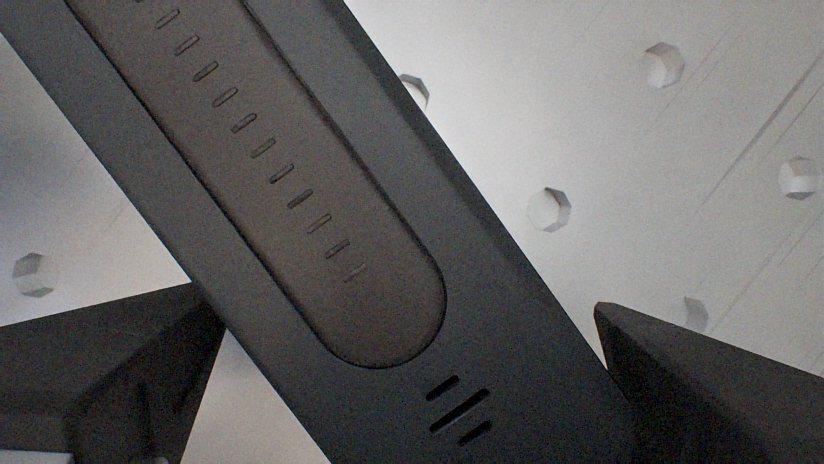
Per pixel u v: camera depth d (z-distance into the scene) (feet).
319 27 0.297
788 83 0.574
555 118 0.569
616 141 0.573
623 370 0.346
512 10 0.561
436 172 0.304
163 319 0.291
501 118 0.568
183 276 0.569
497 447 0.314
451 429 0.313
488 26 0.562
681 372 0.276
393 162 0.303
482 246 0.307
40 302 0.567
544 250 0.578
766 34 0.570
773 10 0.569
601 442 0.316
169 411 0.280
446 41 0.562
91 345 0.250
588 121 0.571
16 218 0.561
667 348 0.306
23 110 0.554
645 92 0.570
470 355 0.311
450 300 0.308
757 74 0.572
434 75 0.563
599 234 0.578
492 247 0.307
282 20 0.296
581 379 0.313
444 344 0.310
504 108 0.567
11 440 0.196
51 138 0.557
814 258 0.586
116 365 0.231
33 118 0.555
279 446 0.583
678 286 0.584
